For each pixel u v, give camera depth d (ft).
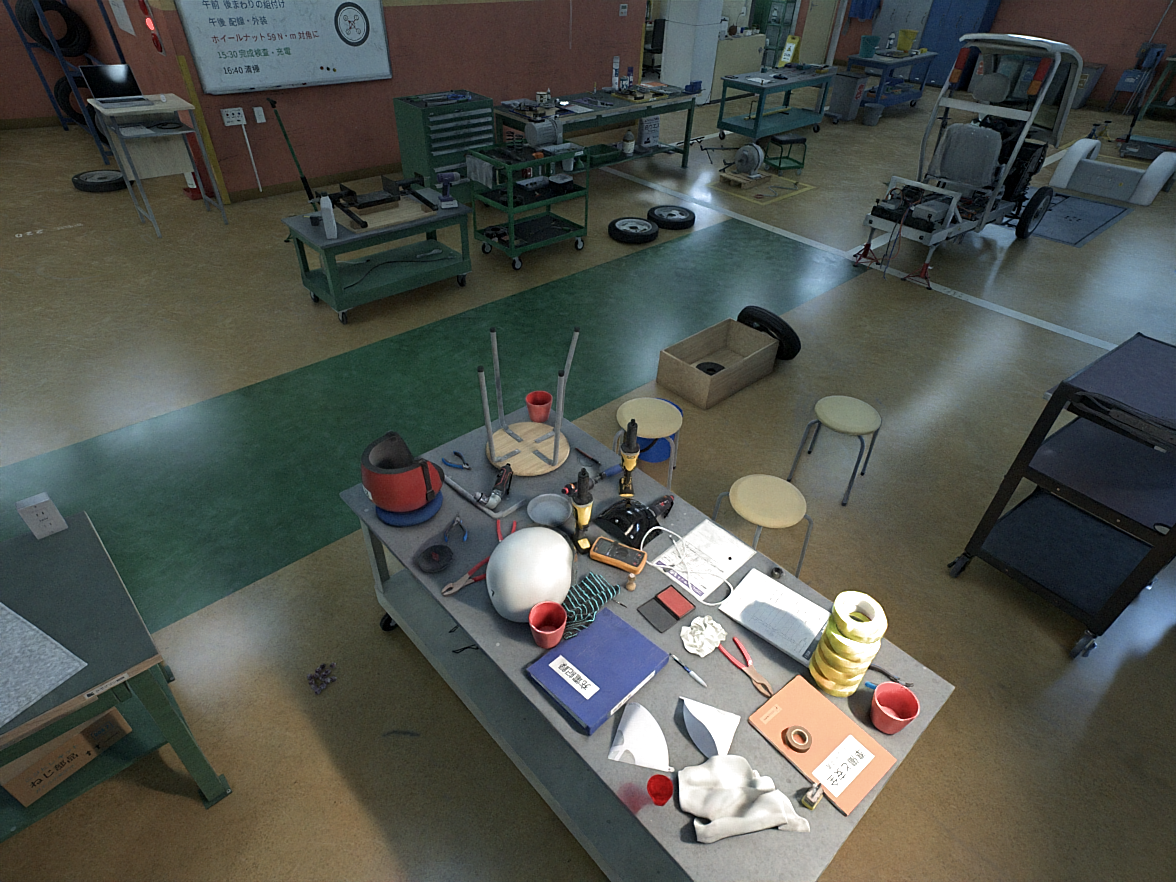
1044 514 10.549
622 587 6.815
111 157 23.911
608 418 13.140
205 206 20.871
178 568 9.805
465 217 16.182
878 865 7.122
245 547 10.165
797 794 5.279
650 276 18.344
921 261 19.920
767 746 5.571
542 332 15.680
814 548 10.640
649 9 41.360
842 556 10.531
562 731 5.597
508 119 21.413
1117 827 7.579
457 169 20.225
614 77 24.158
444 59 23.588
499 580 6.160
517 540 6.272
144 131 17.859
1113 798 7.819
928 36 39.896
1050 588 9.364
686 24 32.171
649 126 25.695
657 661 6.009
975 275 19.258
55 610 6.075
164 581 9.614
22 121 25.623
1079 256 20.597
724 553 7.232
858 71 44.142
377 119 22.990
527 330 15.724
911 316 17.105
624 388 13.983
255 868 6.875
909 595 9.975
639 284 17.922
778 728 5.649
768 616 6.551
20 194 20.714
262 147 21.020
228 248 18.558
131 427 12.291
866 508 11.420
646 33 41.247
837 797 5.231
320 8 20.319
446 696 8.396
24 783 6.573
